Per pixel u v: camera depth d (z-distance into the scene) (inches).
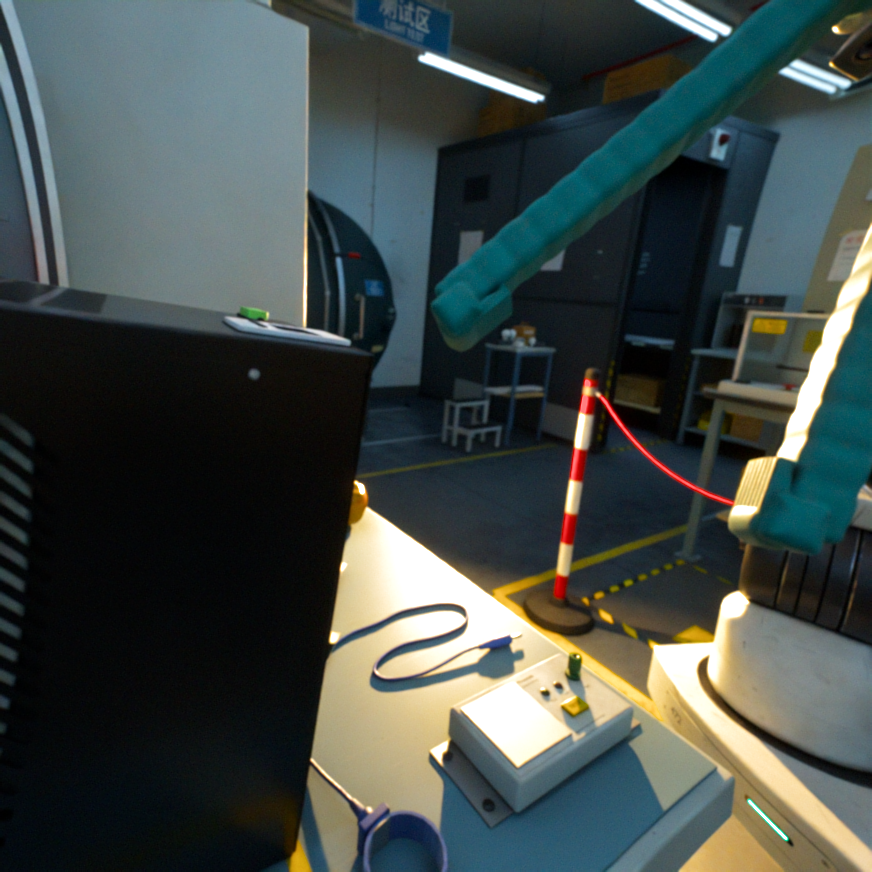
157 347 10.70
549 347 176.03
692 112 12.53
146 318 11.48
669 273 206.93
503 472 143.18
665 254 207.62
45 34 30.01
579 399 168.37
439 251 216.75
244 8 34.47
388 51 192.15
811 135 172.43
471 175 198.83
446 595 28.14
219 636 12.83
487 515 115.12
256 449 12.09
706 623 82.93
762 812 28.15
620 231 153.18
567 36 189.71
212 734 13.40
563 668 21.57
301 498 12.88
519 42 195.36
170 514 11.62
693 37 158.09
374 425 180.43
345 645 23.82
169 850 13.67
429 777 17.96
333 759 18.34
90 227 32.41
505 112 190.68
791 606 29.81
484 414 167.53
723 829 40.09
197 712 13.07
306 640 13.94
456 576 30.03
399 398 226.26
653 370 214.86
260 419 11.96
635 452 171.76
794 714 29.68
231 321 13.24
